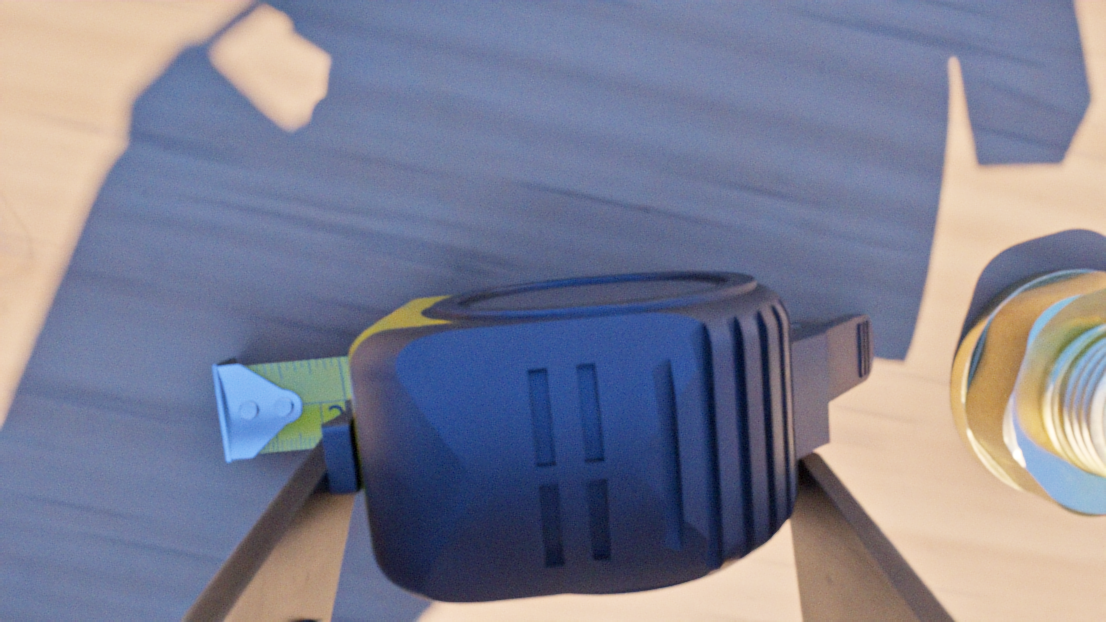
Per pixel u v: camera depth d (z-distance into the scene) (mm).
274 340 154
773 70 151
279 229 151
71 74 146
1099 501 145
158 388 154
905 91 153
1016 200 156
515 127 151
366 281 153
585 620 163
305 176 150
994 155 155
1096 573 167
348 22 147
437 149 151
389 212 152
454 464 90
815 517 110
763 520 99
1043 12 152
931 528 164
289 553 90
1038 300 146
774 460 101
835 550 102
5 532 156
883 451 161
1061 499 144
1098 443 131
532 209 153
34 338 152
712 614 164
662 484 92
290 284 153
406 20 148
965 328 159
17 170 148
